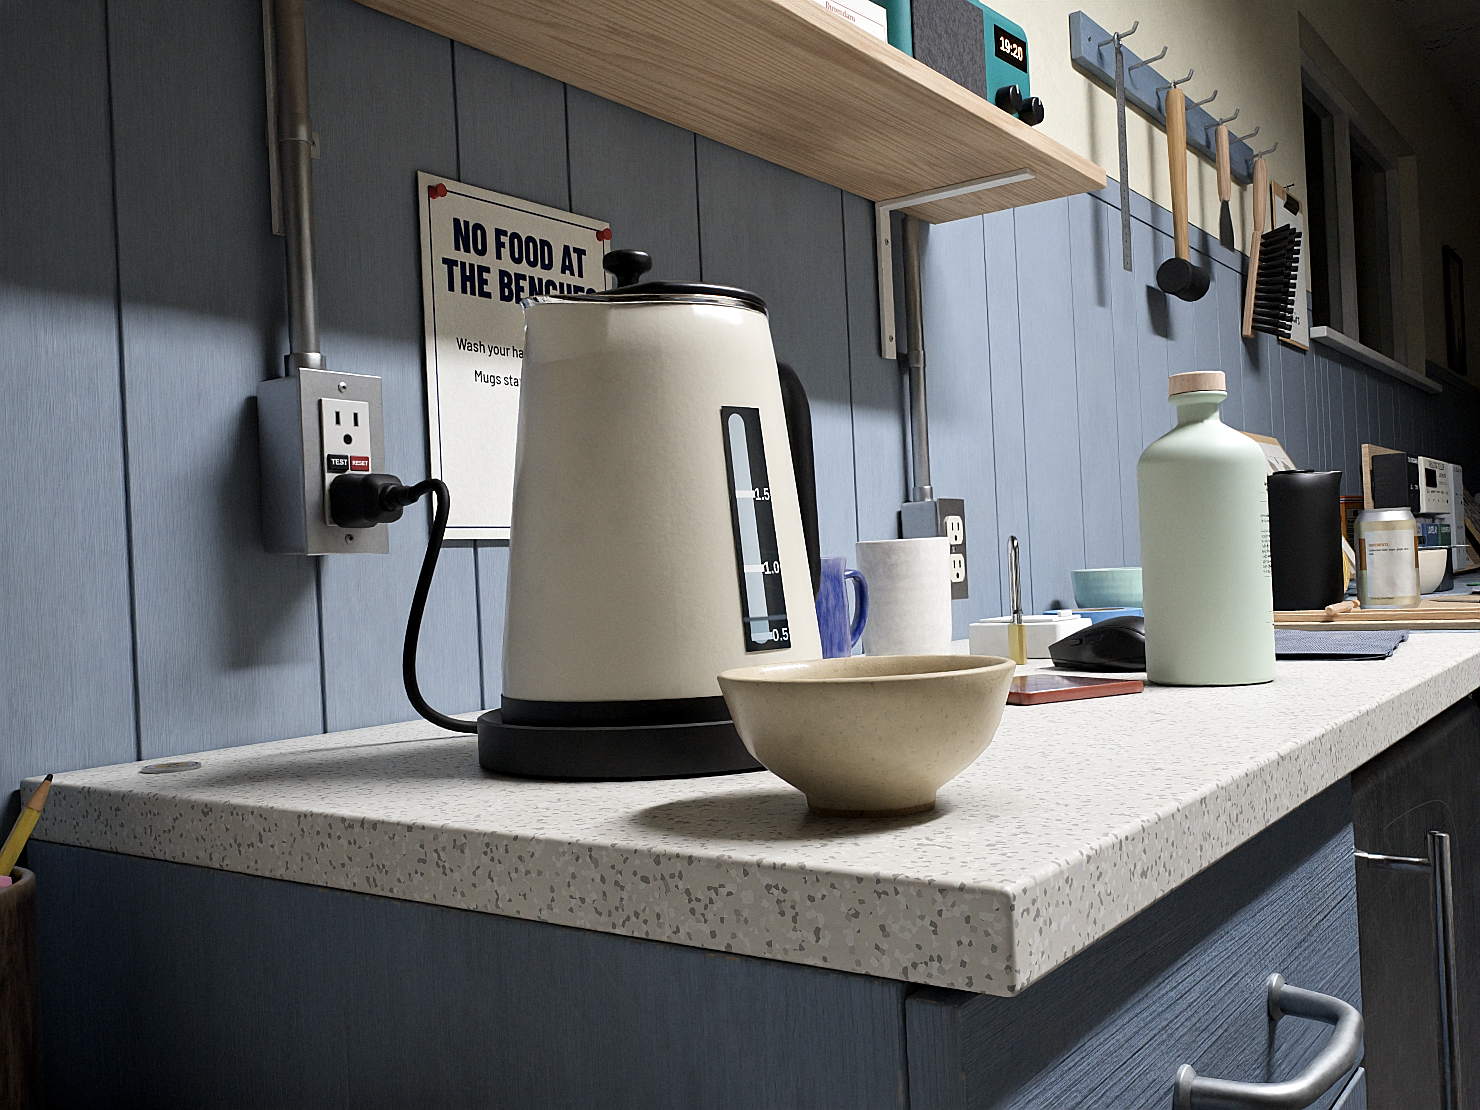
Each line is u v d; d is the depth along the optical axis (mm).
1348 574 1731
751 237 1207
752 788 532
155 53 747
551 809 505
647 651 578
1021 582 1642
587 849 441
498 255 946
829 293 1310
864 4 1108
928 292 1476
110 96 726
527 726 587
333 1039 523
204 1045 576
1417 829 927
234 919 560
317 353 790
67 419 699
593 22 900
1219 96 2402
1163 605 862
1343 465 3083
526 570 610
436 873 485
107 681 711
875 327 1379
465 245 922
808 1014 390
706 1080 413
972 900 358
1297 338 2746
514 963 462
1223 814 501
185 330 755
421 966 491
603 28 911
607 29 913
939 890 364
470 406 919
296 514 762
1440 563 2123
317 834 526
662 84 1020
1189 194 2239
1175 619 855
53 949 651
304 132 791
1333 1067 513
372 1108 510
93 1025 631
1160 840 445
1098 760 564
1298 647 1033
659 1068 424
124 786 622
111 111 726
